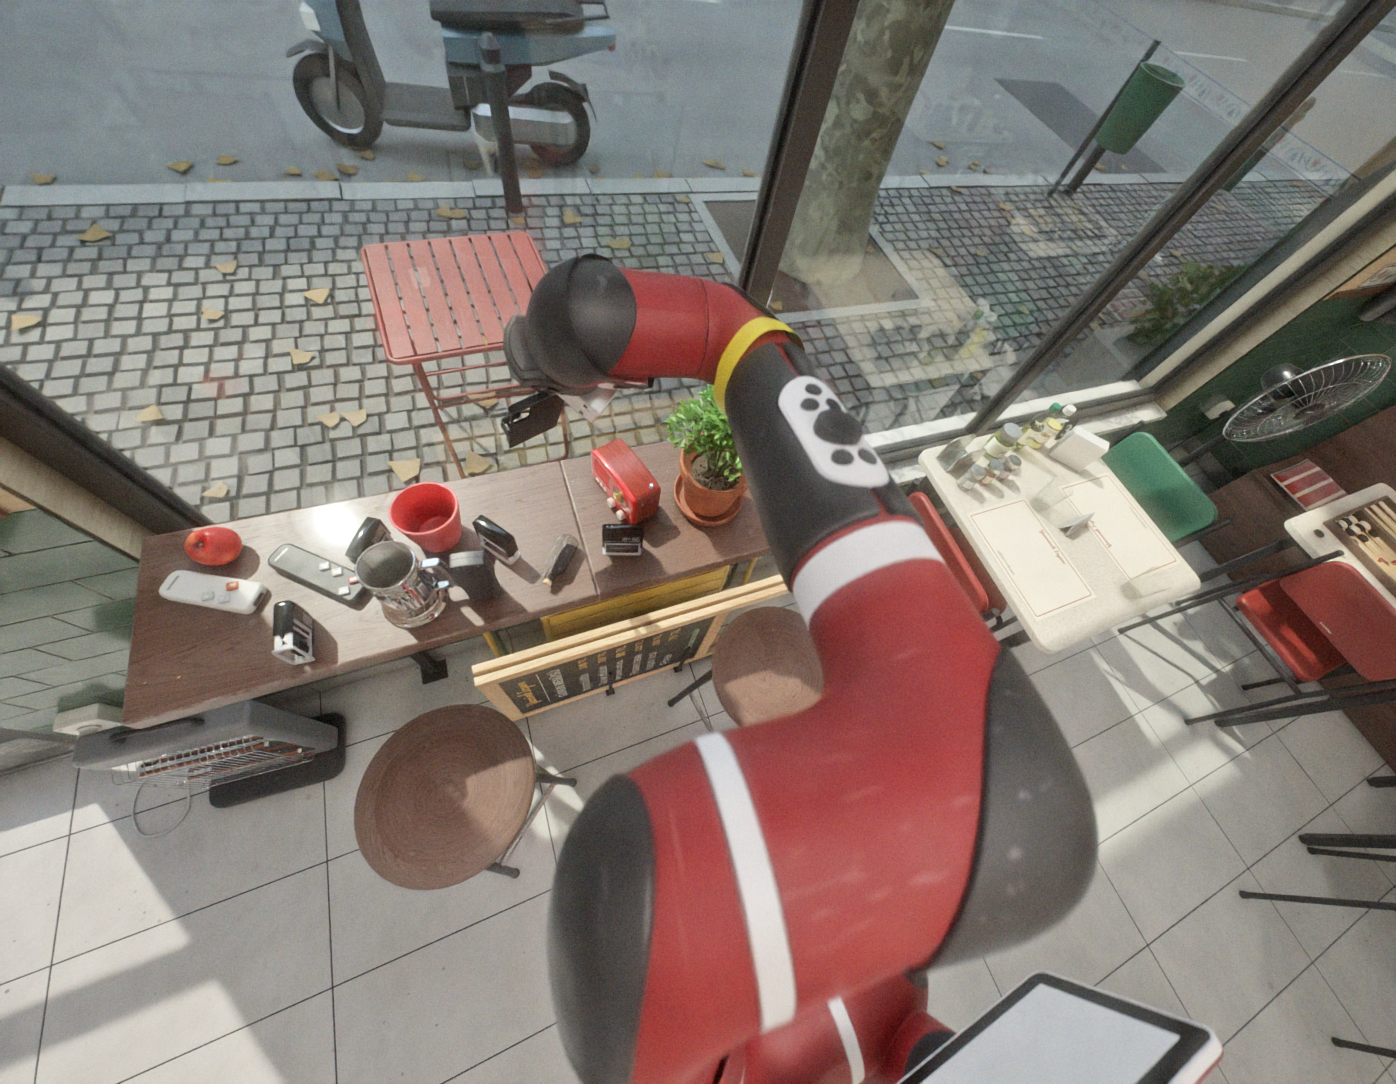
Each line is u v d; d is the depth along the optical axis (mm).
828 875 176
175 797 1482
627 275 407
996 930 185
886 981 454
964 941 183
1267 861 1981
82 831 1413
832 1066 419
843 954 174
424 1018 1359
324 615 857
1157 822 1976
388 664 1683
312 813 1521
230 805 1477
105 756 1109
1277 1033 1705
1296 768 2201
